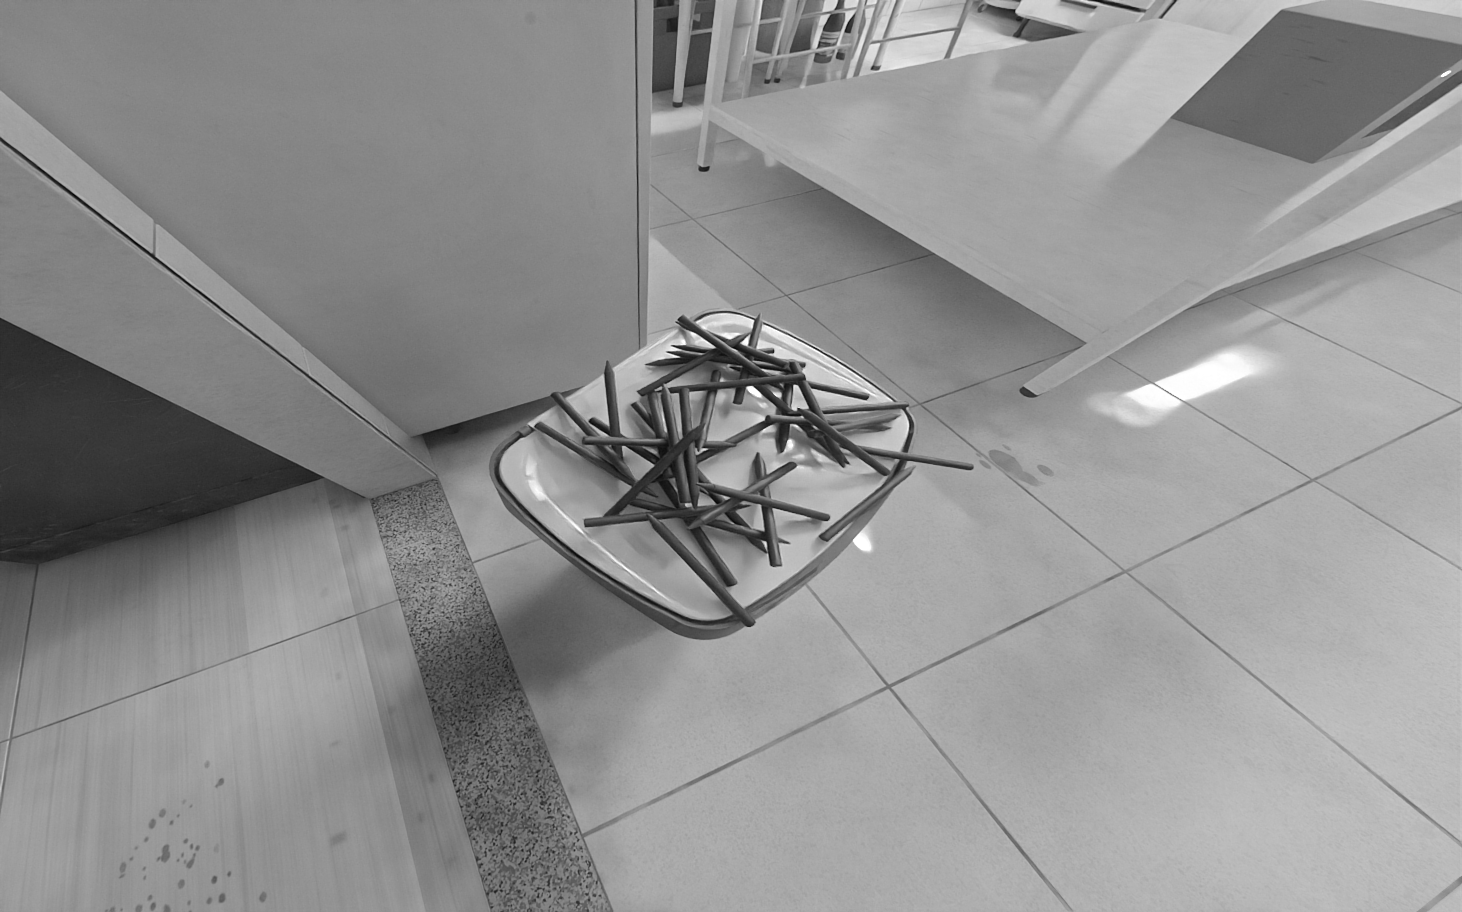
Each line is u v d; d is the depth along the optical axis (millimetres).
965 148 1159
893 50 2148
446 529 830
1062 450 898
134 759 643
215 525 843
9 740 660
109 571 798
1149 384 987
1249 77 1095
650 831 589
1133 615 724
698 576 326
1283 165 1082
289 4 318
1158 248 911
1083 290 844
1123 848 571
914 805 598
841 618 730
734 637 718
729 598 322
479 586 770
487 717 663
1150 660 688
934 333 1088
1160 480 857
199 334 444
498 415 975
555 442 381
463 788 618
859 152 1158
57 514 685
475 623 737
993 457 891
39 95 313
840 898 551
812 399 385
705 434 356
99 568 801
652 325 1122
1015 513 826
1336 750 622
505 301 634
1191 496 838
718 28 1176
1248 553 777
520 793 613
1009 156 1131
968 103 1309
